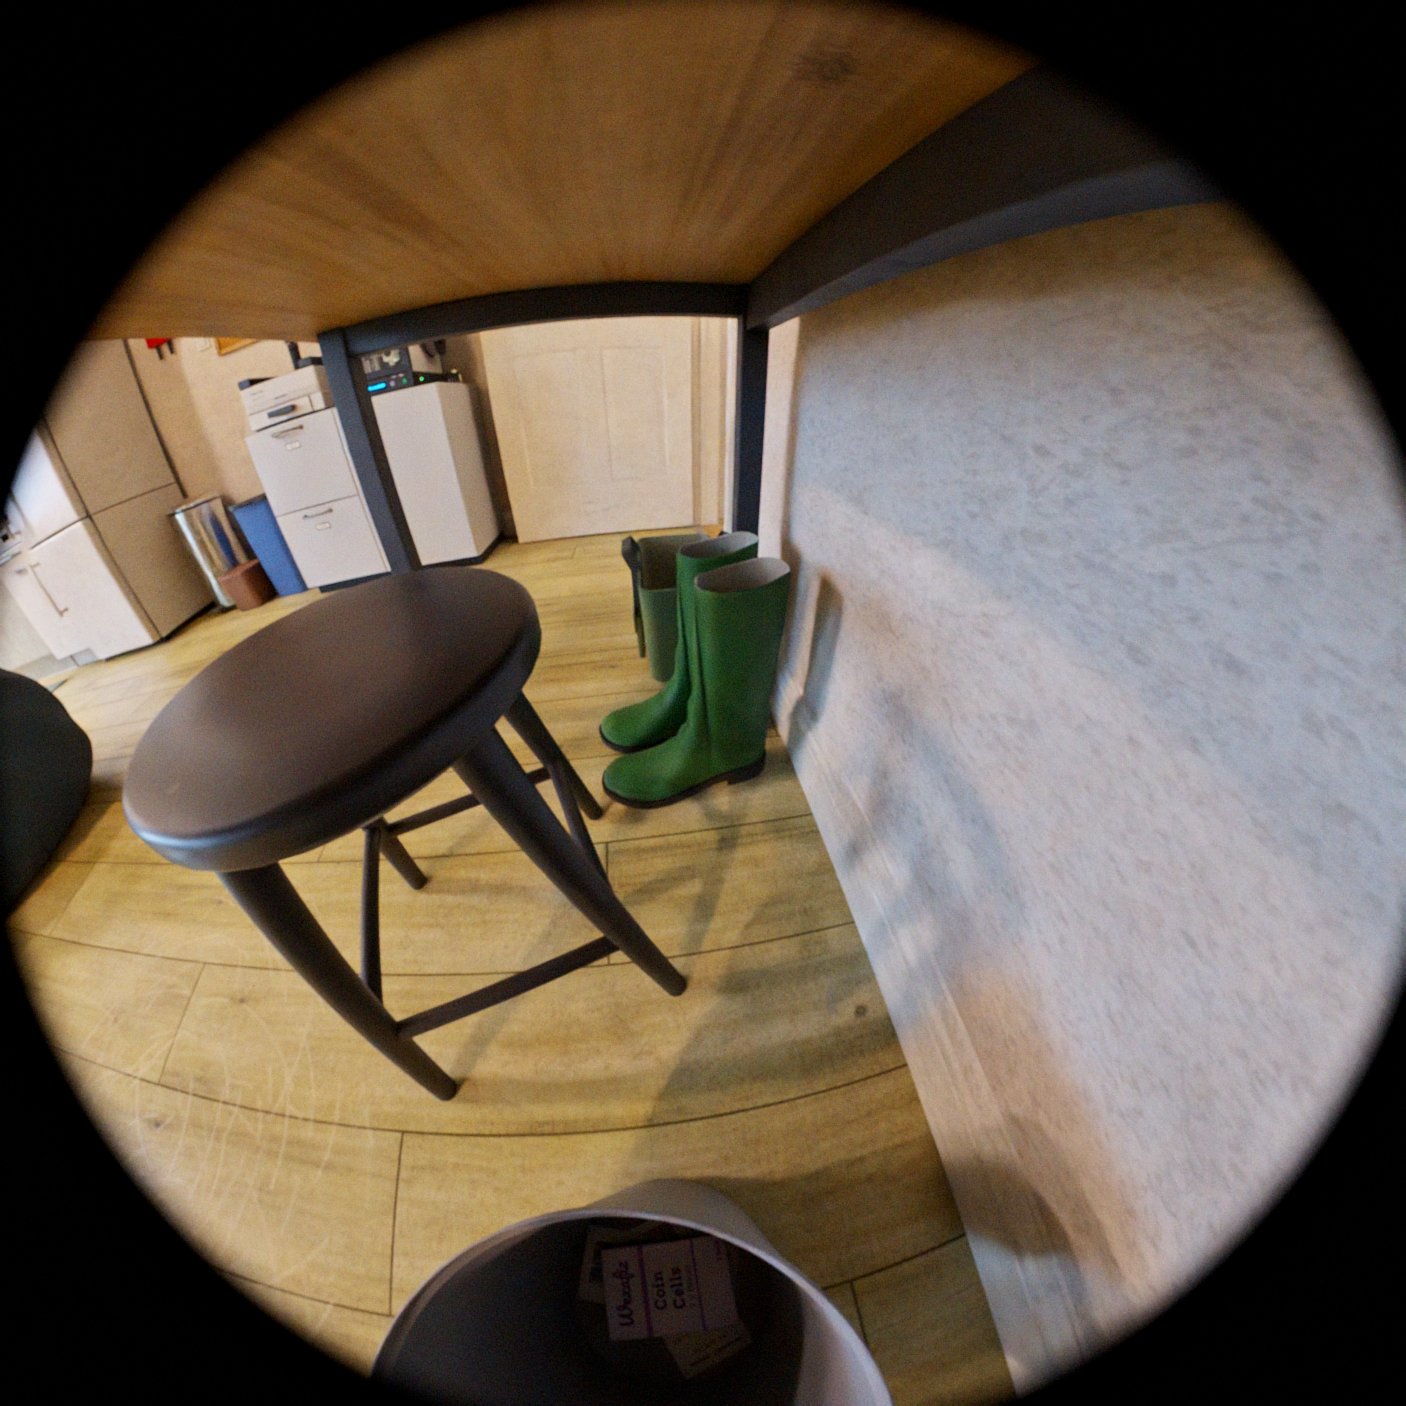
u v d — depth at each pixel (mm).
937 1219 265
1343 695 77
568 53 69
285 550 1374
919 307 264
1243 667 117
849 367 394
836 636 553
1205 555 126
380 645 225
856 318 354
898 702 420
